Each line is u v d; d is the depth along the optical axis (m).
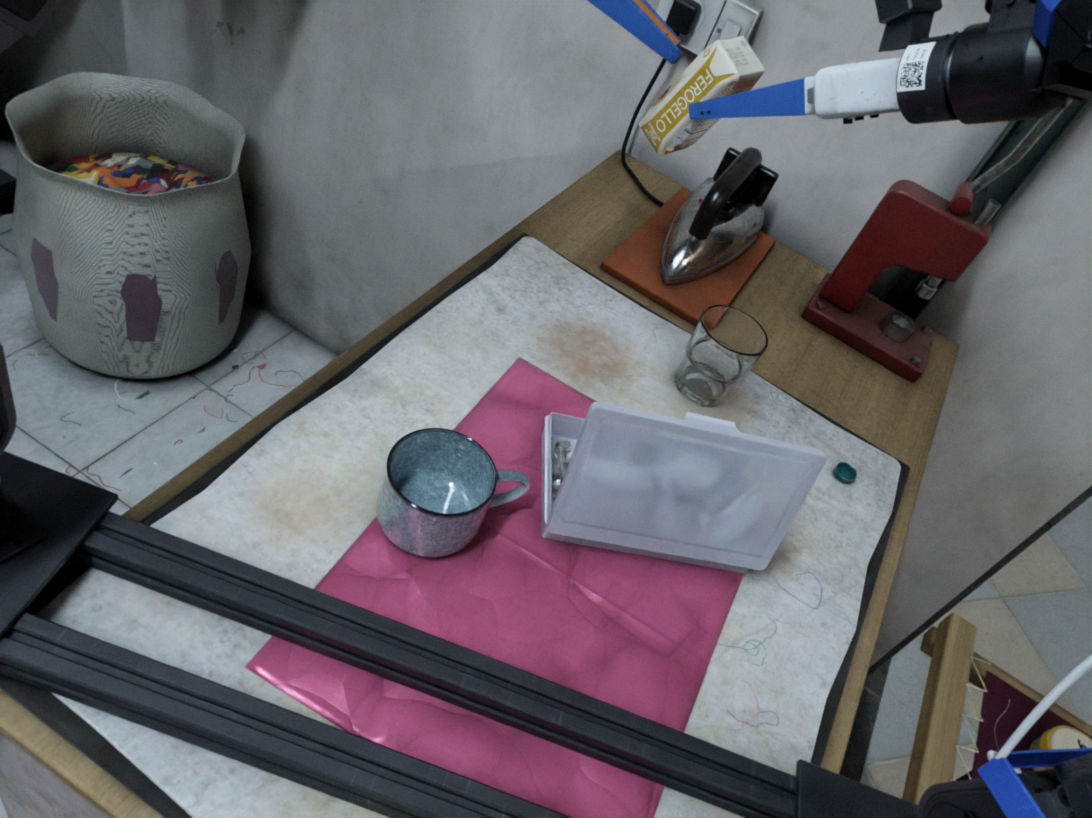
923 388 1.114
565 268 1.023
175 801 0.524
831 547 0.843
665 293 1.059
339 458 0.733
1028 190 1.098
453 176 1.517
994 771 0.458
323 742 0.543
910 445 1.022
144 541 0.598
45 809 0.636
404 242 1.658
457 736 0.601
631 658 0.687
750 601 0.765
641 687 0.672
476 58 1.370
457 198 1.539
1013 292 1.173
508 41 1.328
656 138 0.713
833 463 0.931
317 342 1.950
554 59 1.308
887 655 1.636
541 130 1.384
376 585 0.661
